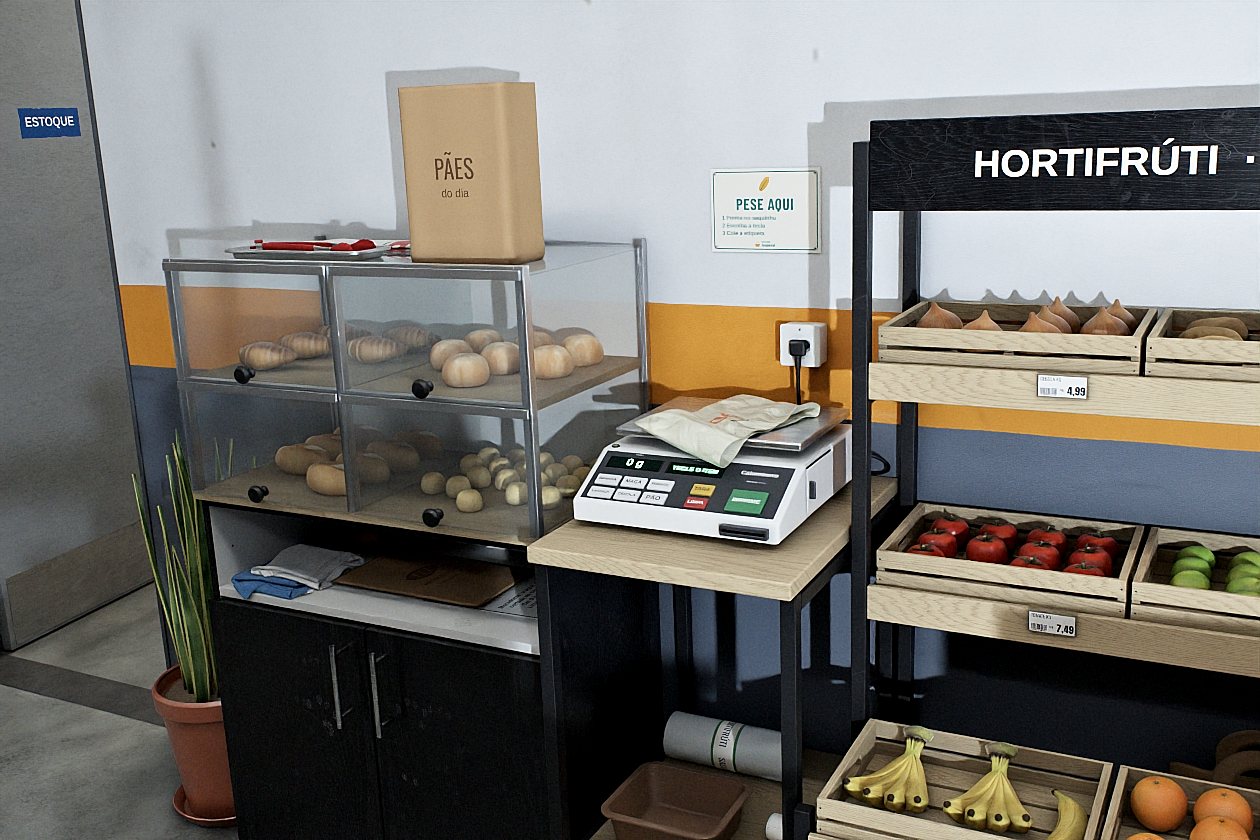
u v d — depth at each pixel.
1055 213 2.021
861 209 1.847
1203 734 2.103
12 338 3.833
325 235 2.726
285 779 2.534
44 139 3.908
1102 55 1.936
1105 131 1.670
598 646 2.319
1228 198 1.621
